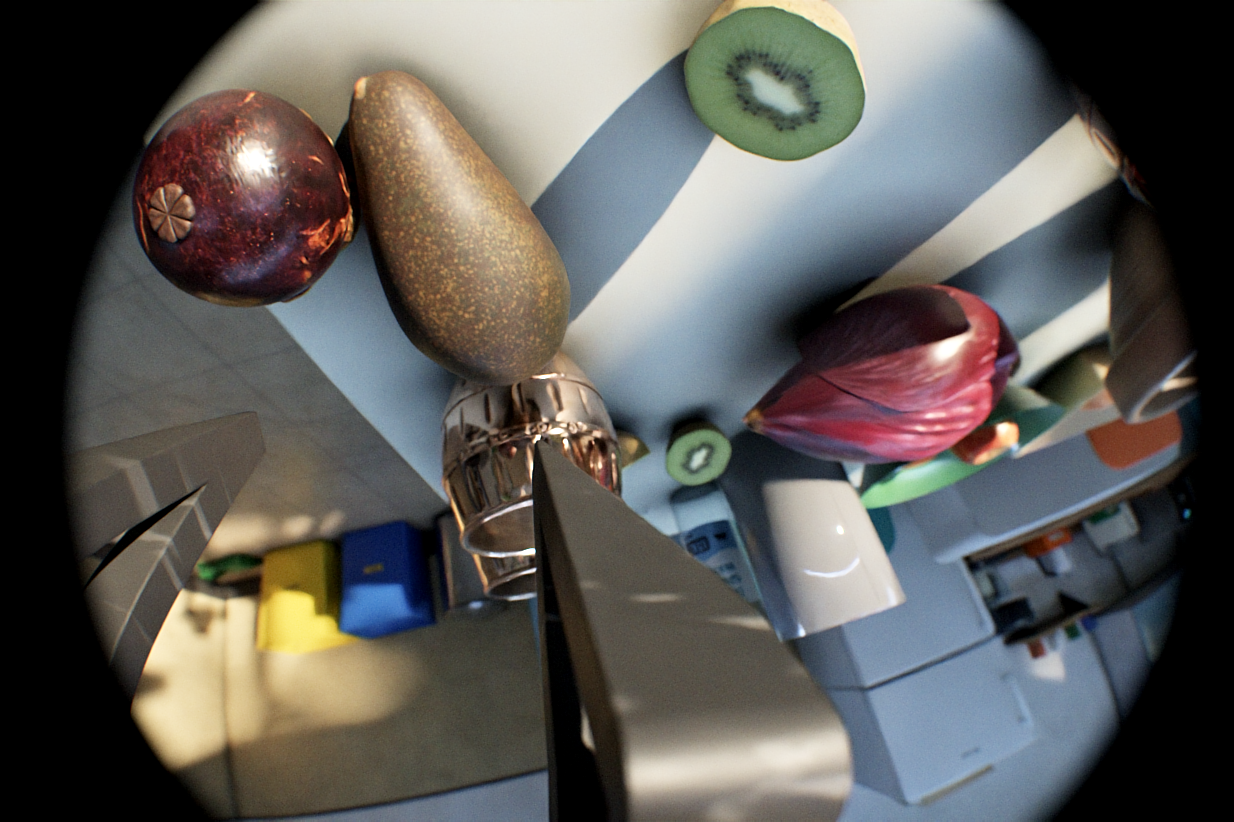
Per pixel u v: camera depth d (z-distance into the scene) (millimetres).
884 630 1799
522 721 2201
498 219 156
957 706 1668
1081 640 2326
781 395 288
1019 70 188
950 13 161
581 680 51
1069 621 2190
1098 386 485
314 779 2048
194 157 99
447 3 129
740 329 320
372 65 138
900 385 260
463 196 148
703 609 53
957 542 1467
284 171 111
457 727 2182
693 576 59
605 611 51
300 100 140
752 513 451
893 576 414
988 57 181
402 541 2242
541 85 160
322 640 2290
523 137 175
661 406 384
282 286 128
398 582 2149
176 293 946
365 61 137
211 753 1951
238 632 2337
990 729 1625
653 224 227
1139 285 260
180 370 1132
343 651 2319
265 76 129
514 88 158
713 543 536
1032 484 1349
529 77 156
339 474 1790
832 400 273
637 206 216
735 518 478
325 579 2166
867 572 399
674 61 163
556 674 73
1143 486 2056
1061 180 260
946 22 164
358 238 191
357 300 219
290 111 115
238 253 113
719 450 404
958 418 277
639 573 58
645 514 626
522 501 219
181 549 74
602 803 65
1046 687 2229
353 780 2058
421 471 376
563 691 72
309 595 2114
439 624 2391
